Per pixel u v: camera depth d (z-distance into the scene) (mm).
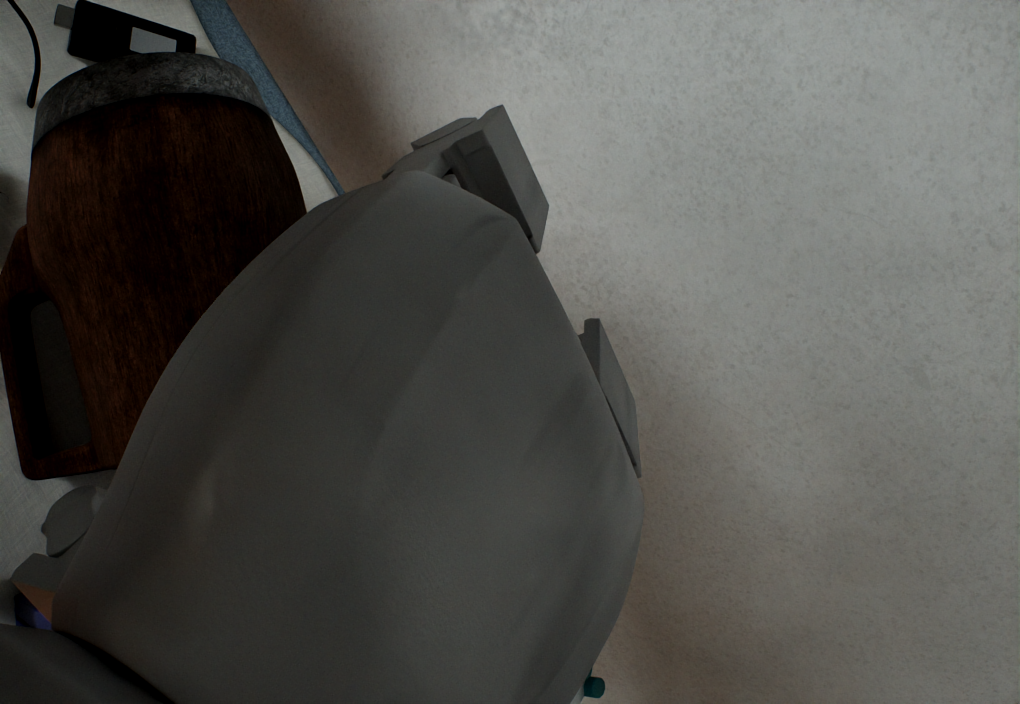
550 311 111
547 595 100
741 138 469
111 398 281
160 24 400
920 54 378
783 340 536
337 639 71
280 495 71
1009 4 338
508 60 530
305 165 470
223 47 442
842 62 406
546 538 102
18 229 312
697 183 505
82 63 374
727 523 676
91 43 368
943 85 381
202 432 73
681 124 486
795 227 482
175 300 276
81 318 281
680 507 699
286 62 652
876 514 574
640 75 482
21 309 319
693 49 452
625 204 547
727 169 487
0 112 339
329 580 72
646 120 499
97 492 143
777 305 523
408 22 557
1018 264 409
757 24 421
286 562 70
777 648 738
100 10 374
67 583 73
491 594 90
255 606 67
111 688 59
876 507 571
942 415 494
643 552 769
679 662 852
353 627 73
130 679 63
